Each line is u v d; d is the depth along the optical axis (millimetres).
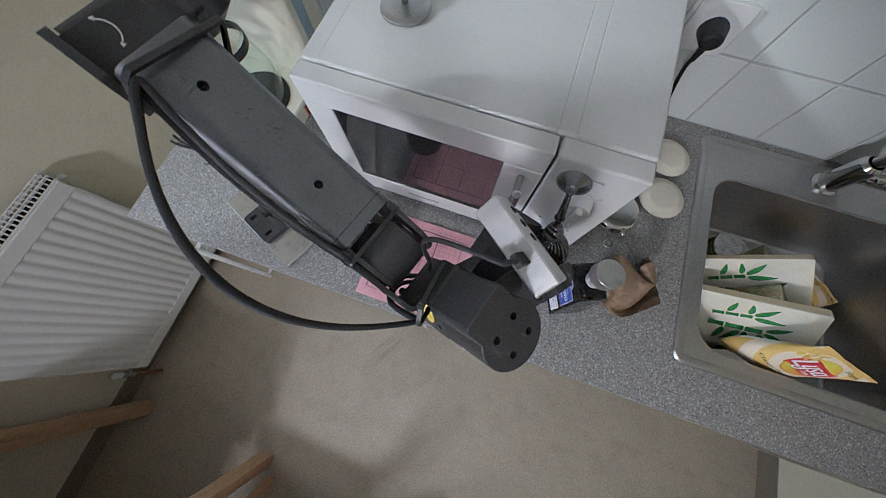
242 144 208
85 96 891
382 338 1421
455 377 1376
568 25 395
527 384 1369
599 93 366
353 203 238
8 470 1007
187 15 188
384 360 1394
